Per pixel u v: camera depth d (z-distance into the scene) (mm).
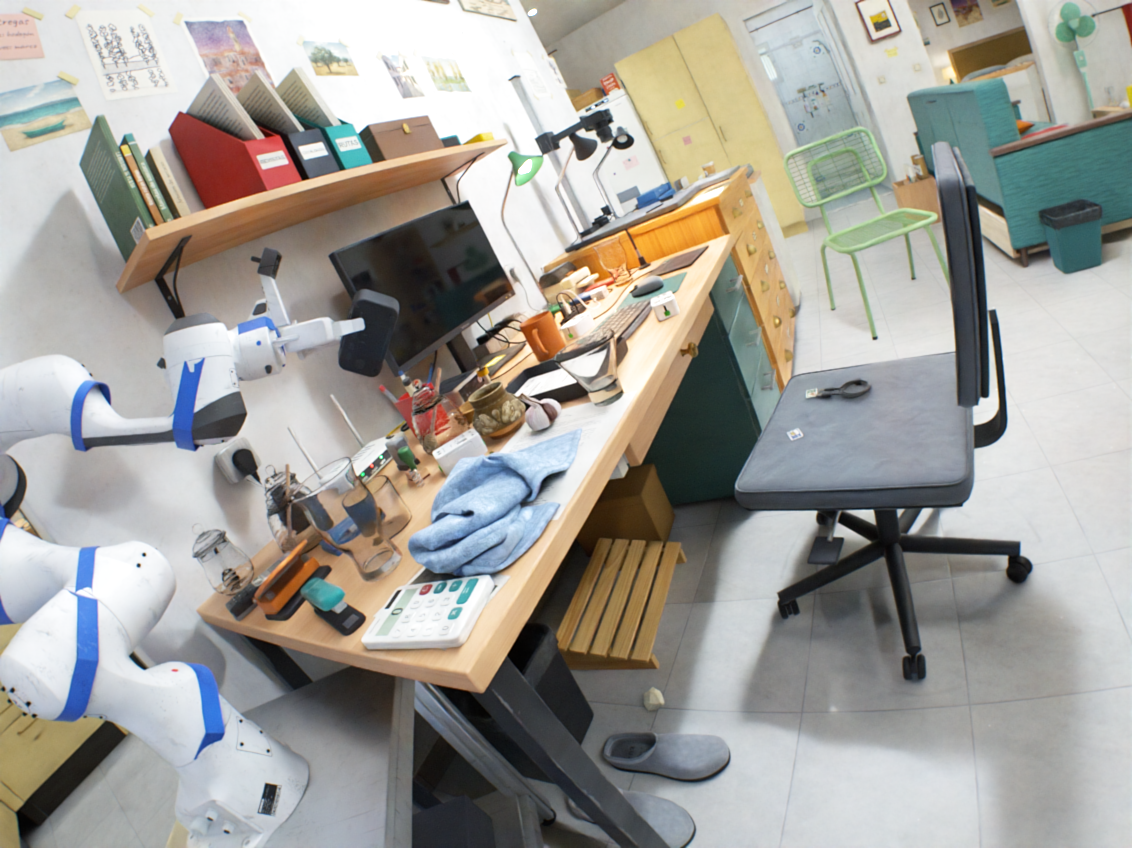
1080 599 771
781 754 867
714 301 1379
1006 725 675
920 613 977
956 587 977
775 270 2385
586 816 877
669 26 4448
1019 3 3106
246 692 854
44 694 353
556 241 2218
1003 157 1824
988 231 2326
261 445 1020
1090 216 1595
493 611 476
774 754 874
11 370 518
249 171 878
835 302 2739
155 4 903
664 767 916
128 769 1595
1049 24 3029
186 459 880
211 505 902
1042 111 3221
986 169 2046
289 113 955
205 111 864
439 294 1337
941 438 791
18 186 665
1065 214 1767
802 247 4067
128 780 1527
